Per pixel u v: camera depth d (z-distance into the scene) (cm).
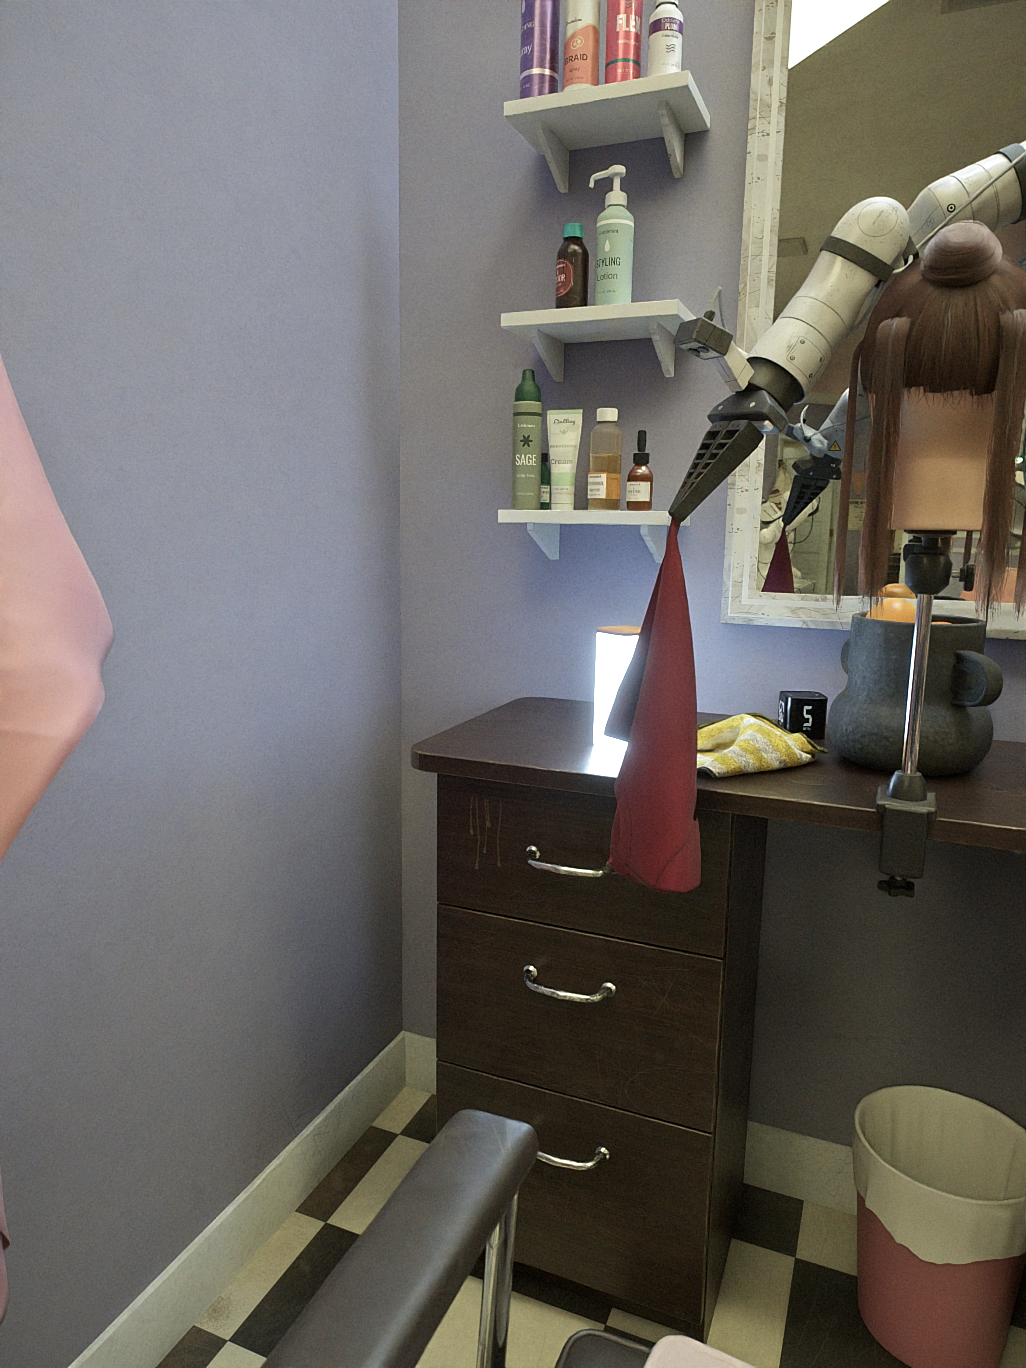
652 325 130.9
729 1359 56.7
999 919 136.2
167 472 112.2
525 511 139.6
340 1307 48.5
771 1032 152.7
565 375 149.3
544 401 151.4
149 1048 117.5
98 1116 110.4
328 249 138.7
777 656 143.0
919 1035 143.4
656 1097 117.8
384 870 170.5
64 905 103.1
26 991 99.4
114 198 101.5
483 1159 60.0
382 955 172.5
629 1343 70.6
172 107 108.1
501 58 145.5
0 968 96.1
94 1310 112.4
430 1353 124.0
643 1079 118.1
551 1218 127.0
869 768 115.4
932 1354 120.9
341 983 159.7
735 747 110.8
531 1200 127.8
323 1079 156.8
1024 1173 125.7
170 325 110.6
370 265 149.6
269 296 127.0
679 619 94.5
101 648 69.1
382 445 157.6
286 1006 144.9
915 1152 137.1
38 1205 103.2
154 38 104.8
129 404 105.8
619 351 145.3
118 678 107.7
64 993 104.2
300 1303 131.6
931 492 88.9
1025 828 93.1
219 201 116.6
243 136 119.6
